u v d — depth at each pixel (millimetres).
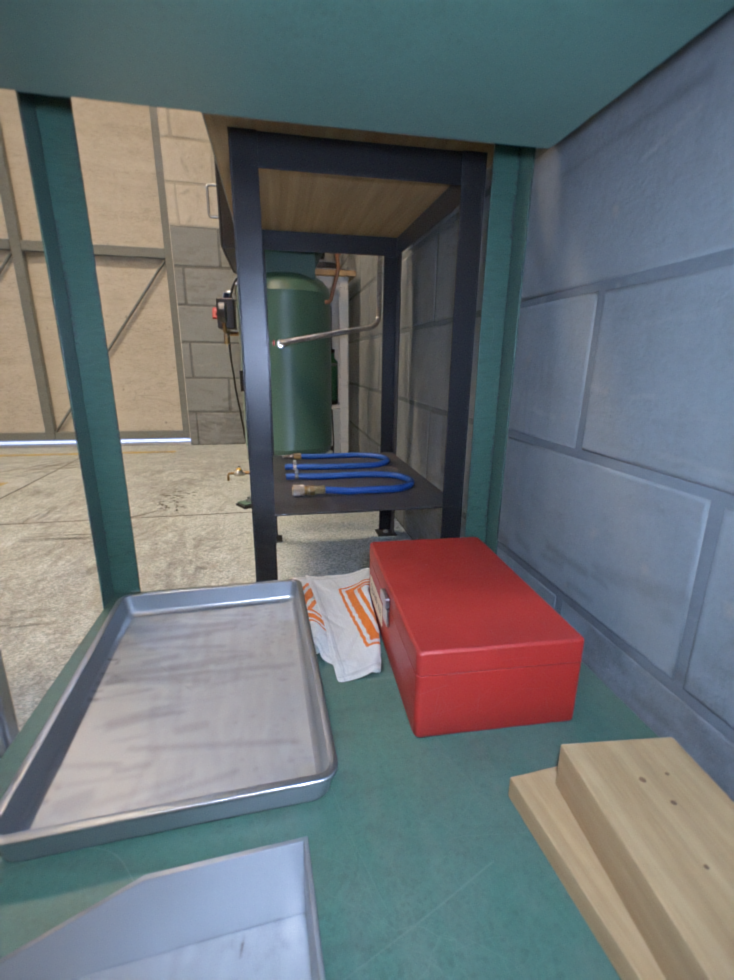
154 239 2614
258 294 716
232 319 1620
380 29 265
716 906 250
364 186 868
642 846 279
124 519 659
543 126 372
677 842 282
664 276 462
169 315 2730
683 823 294
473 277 770
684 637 456
